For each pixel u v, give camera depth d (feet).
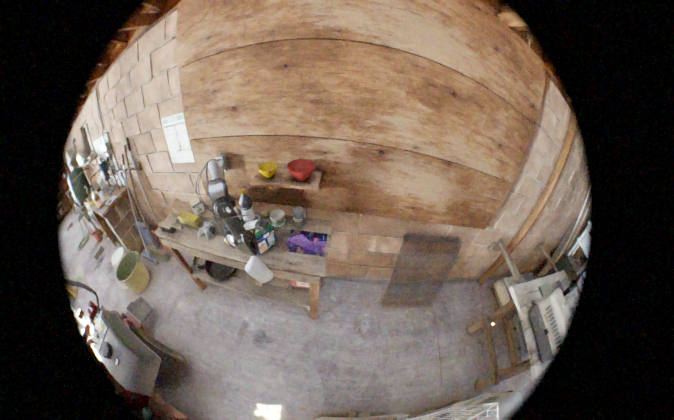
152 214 5.256
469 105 2.051
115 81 1.737
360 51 1.939
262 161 3.274
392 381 3.338
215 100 2.511
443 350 3.780
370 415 2.627
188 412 1.888
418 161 2.907
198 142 3.061
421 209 3.555
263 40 1.885
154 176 3.976
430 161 2.862
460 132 2.393
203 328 3.991
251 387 3.058
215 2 1.286
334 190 3.528
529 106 1.500
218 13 1.452
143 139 3.137
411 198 3.419
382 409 2.749
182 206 3.753
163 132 3.049
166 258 5.362
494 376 2.074
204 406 2.238
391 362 3.767
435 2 1.121
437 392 2.809
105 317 1.244
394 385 3.240
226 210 2.001
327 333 4.471
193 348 3.429
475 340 3.739
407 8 1.339
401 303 5.093
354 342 4.279
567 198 2.233
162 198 4.551
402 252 4.298
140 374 1.050
